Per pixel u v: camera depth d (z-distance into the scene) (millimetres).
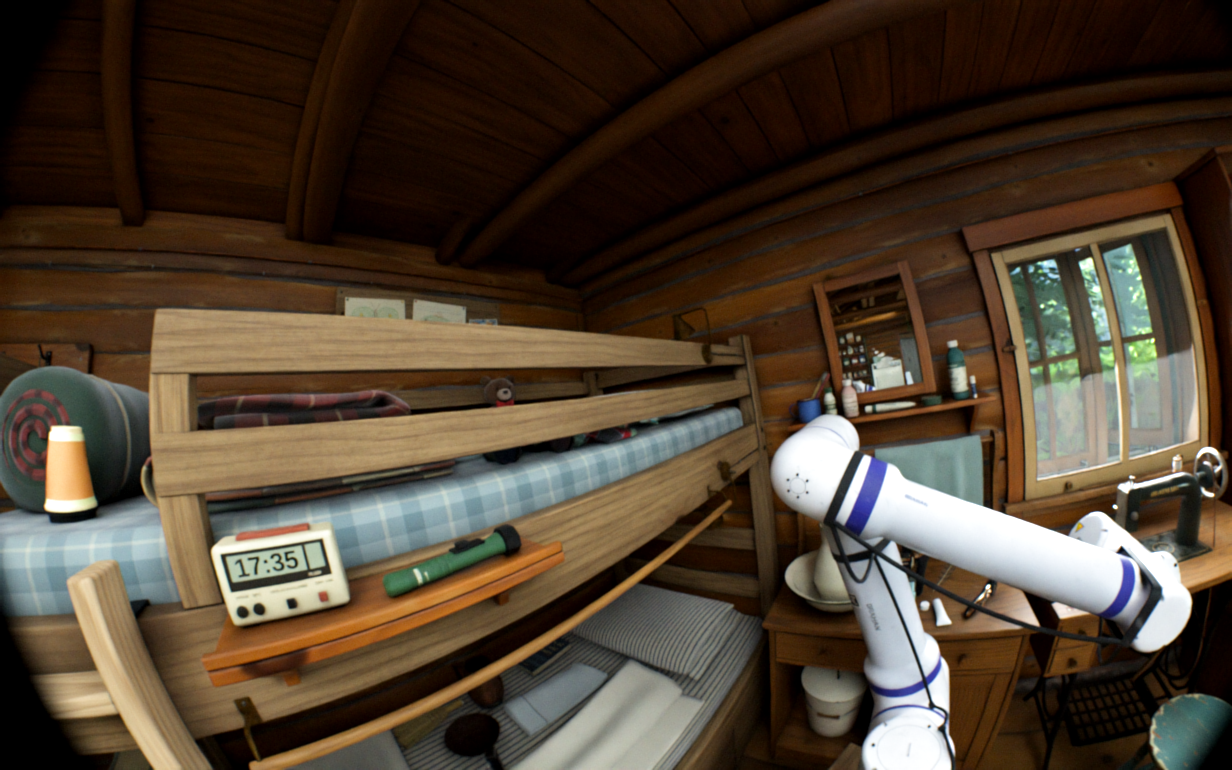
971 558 270
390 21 332
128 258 312
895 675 378
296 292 801
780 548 1251
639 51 623
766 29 537
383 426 322
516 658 318
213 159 462
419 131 710
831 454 411
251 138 512
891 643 402
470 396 1240
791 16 518
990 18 357
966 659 455
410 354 362
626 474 694
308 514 264
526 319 1604
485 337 452
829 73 685
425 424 363
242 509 230
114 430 143
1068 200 562
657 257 1607
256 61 360
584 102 767
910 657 380
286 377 755
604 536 553
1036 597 480
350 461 284
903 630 399
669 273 1566
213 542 158
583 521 525
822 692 762
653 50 624
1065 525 579
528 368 508
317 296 862
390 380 1051
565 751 568
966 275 838
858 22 436
